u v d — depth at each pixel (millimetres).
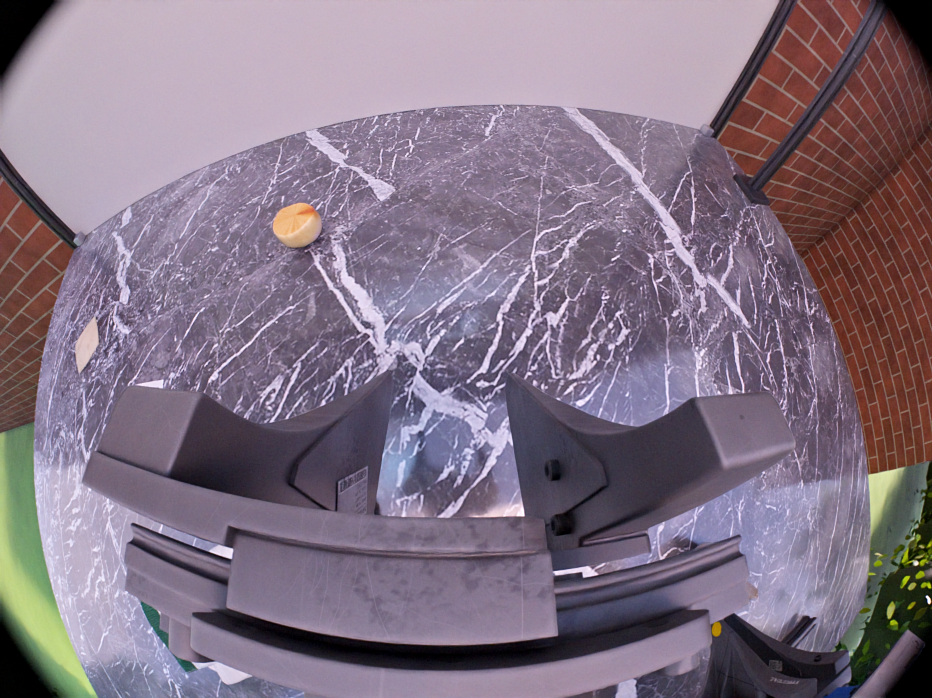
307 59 253
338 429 78
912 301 545
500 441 230
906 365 621
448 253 283
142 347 232
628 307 276
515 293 272
